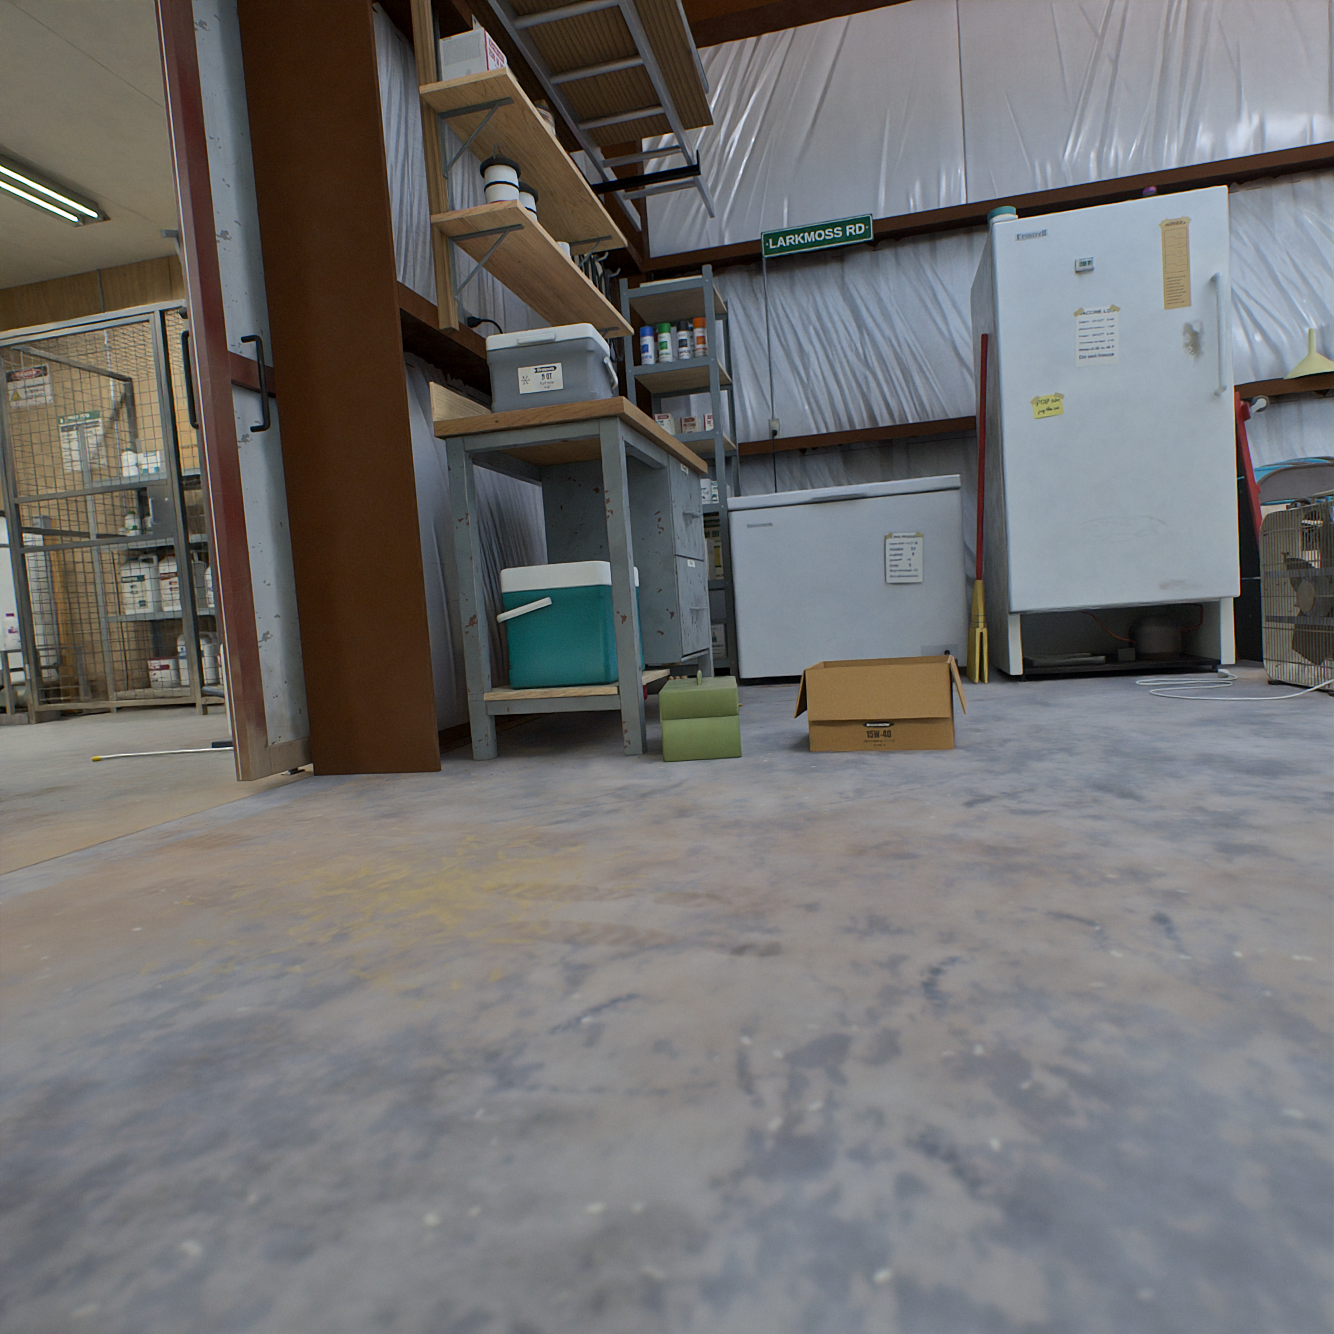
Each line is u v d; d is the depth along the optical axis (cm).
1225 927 85.7
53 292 547.4
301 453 214.6
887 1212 49.4
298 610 218.3
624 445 215.8
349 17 202.7
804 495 367.8
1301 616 250.1
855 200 440.5
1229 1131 54.4
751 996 78.0
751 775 180.2
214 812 182.1
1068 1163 52.5
